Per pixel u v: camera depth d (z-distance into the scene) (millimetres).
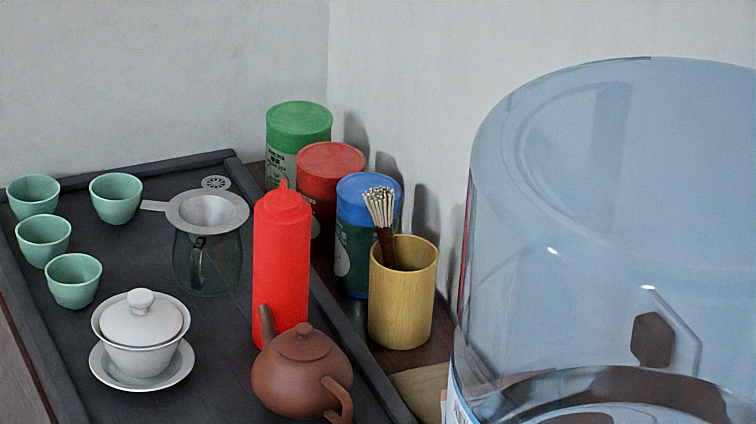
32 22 2091
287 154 2143
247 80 2243
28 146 2173
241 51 2218
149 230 2077
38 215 2019
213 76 2221
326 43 2259
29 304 1937
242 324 1944
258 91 2257
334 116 2287
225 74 2226
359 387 1868
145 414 1819
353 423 1822
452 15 1915
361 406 1844
